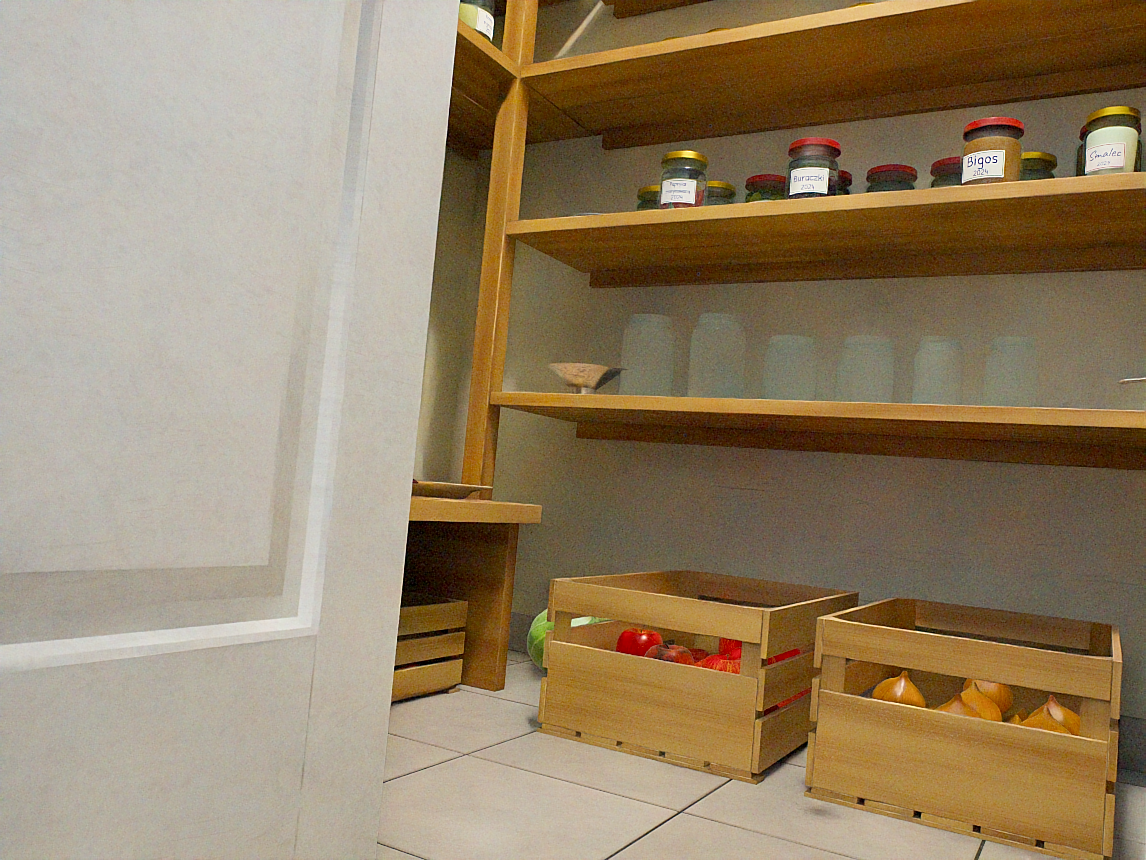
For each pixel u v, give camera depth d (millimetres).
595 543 1941
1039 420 1285
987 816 1061
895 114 1708
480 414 1748
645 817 1036
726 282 1837
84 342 571
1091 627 1452
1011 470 1569
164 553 627
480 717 1413
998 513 1573
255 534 693
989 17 1421
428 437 2073
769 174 1703
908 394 1662
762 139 1844
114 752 598
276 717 715
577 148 2055
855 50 1558
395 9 791
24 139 534
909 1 1427
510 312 2102
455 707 1461
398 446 821
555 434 2014
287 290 708
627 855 922
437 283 2075
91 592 588
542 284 2067
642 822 1020
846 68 1623
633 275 1932
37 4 537
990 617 1524
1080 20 1407
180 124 622
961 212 1409
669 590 1726
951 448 1598
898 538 1648
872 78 1652
